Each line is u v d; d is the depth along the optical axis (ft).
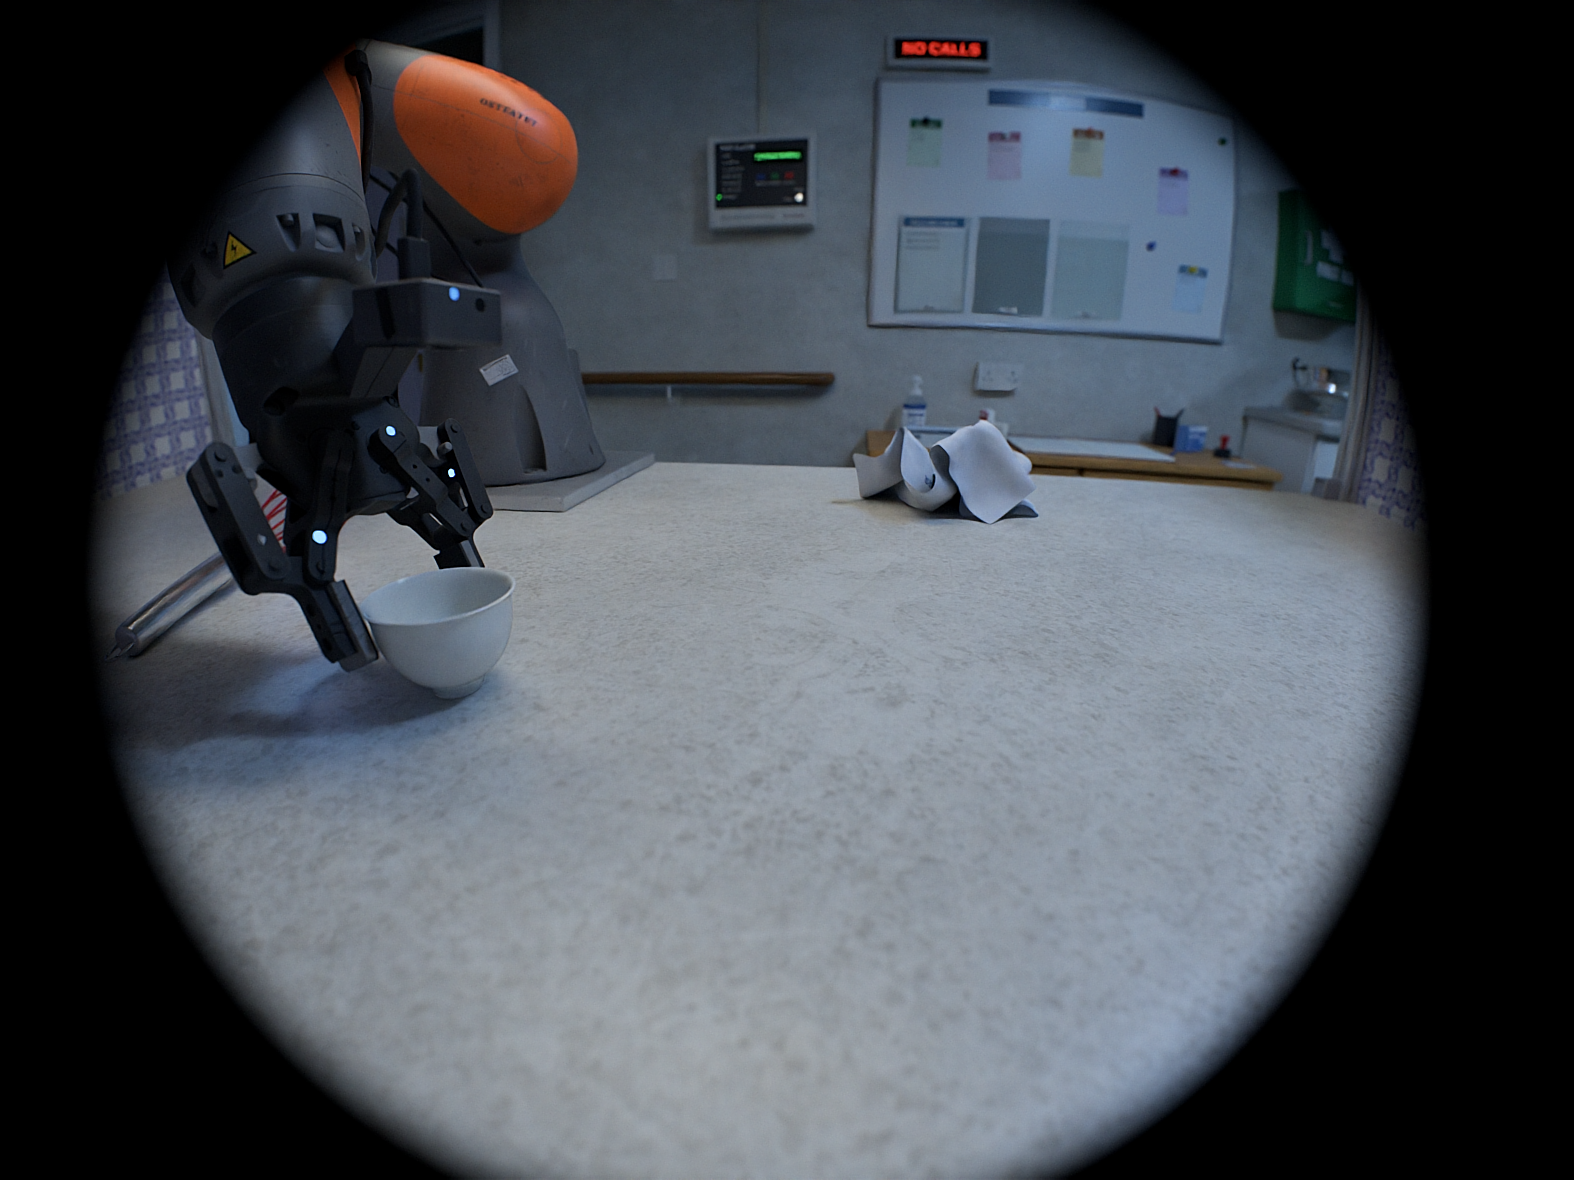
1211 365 5.866
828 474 2.591
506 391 2.082
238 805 0.648
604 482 2.272
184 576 1.151
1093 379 6.153
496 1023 0.438
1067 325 5.971
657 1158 0.350
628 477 2.526
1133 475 5.023
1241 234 5.323
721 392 6.870
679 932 0.531
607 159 6.112
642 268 6.498
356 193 0.810
